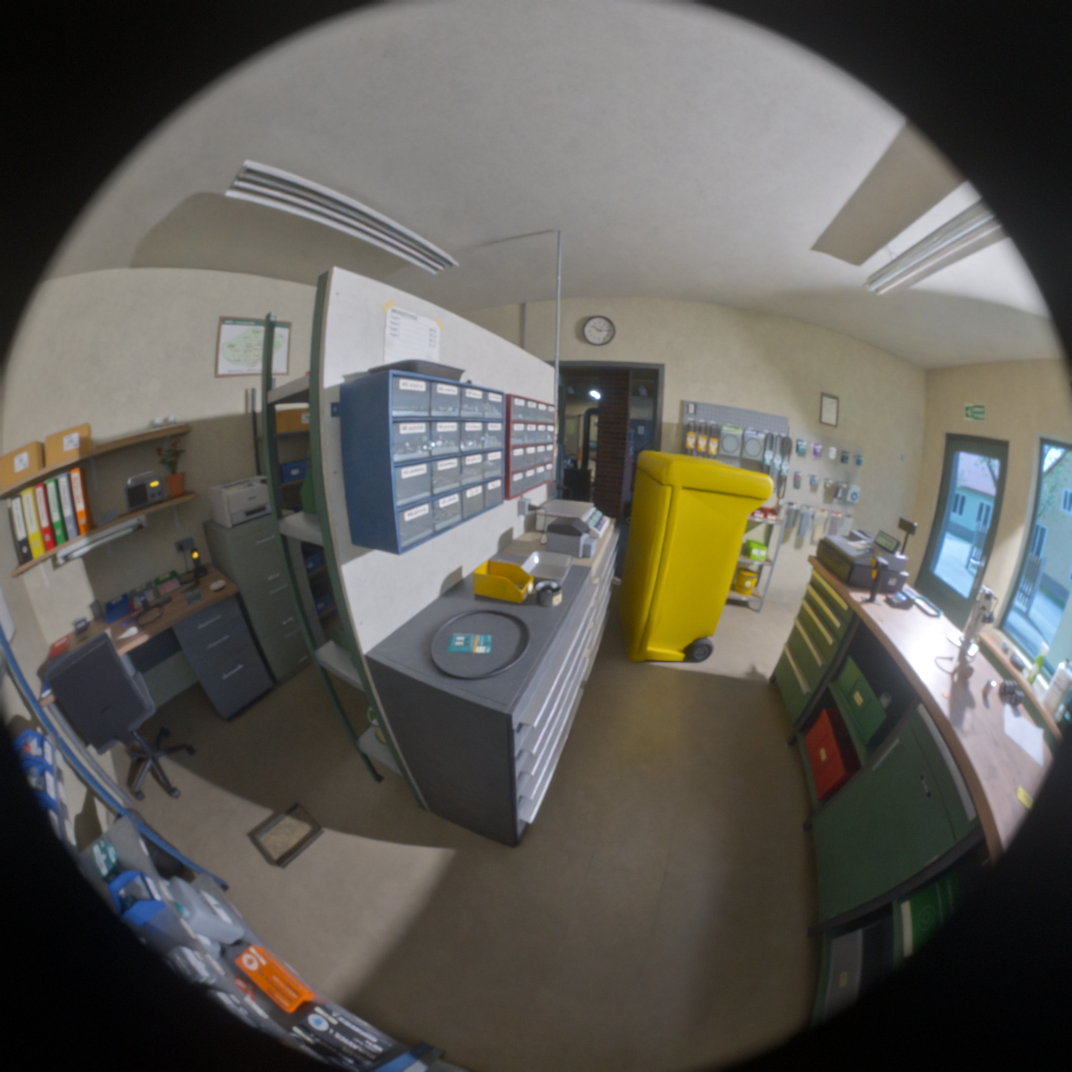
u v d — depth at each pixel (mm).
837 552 1133
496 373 1090
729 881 599
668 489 1599
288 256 1115
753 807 897
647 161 662
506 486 1013
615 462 4687
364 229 981
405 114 360
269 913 300
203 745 870
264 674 1352
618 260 1682
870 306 1024
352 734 989
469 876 731
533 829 954
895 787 338
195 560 1176
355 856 705
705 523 1642
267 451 607
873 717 632
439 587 972
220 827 530
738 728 1367
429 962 356
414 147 568
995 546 622
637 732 1444
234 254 812
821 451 2098
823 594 1212
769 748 1188
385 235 1104
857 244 578
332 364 482
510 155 703
